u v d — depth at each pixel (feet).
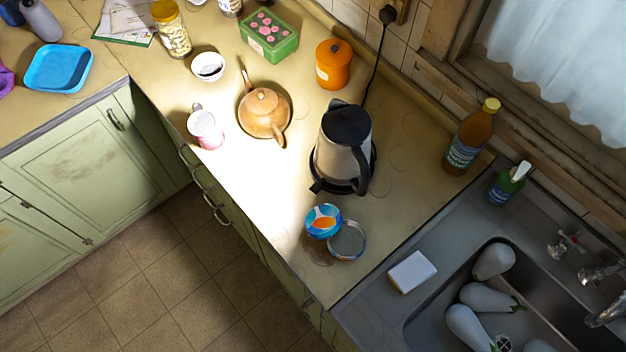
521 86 3.382
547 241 3.610
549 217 3.702
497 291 3.813
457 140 3.475
